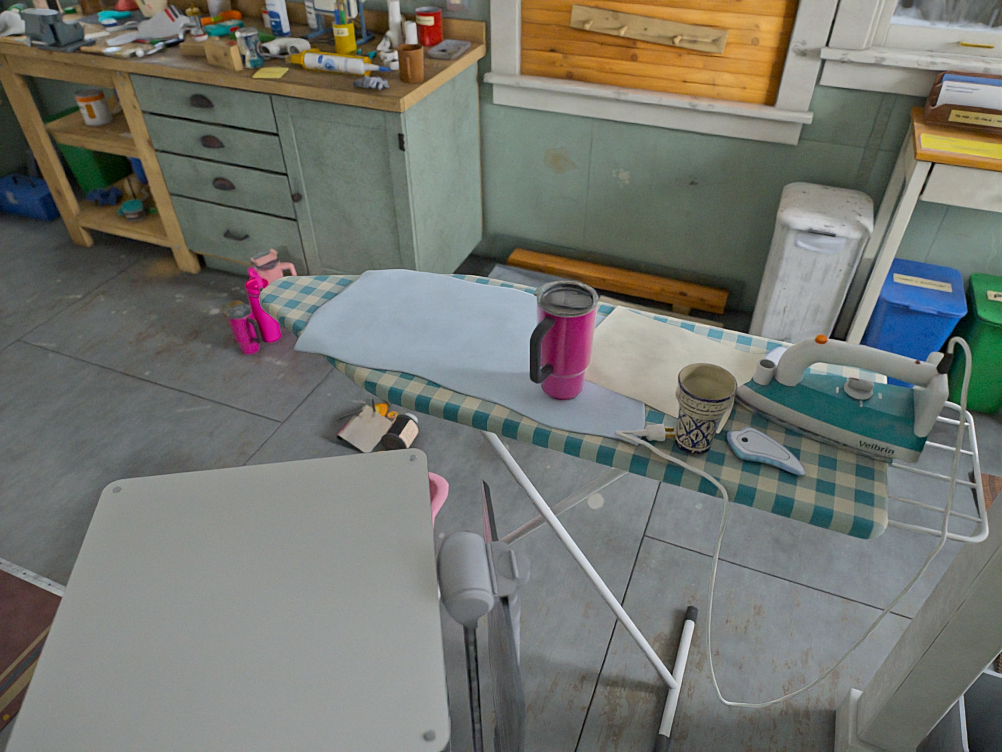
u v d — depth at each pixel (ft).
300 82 7.298
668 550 6.388
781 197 7.596
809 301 7.604
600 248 9.513
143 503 3.160
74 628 2.694
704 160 8.263
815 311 7.649
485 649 5.670
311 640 2.653
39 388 8.134
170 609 2.755
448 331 4.104
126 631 2.684
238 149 8.288
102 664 2.584
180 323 9.096
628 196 8.902
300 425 7.649
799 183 7.744
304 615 2.733
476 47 8.225
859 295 8.358
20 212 11.324
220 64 7.672
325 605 2.766
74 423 7.688
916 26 6.828
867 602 5.975
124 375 8.306
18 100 9.218
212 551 2.962
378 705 2.466
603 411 3.579
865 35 6.864
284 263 8.839
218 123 8.958
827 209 7.234
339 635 2.668
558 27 7.984
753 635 5.750
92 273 10.034
